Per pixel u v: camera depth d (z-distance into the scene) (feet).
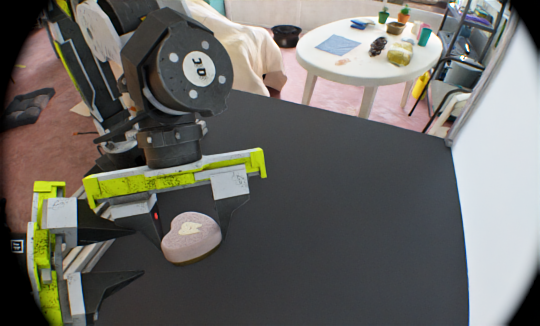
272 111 2.756
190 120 0.786
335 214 1.860
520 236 1.147
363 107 5.443
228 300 1.429
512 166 1.389
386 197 1.978
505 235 1.282
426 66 5.003
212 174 0.825
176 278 1.504
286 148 2.347
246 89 6.032
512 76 1.559
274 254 1.637
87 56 1.222
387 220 1.831
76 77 1.217
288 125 2.590
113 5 0.592
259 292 1.468
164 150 0.743
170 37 0.530
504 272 1.181
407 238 1.728
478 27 7.031
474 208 1.711
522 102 1.397
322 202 1.932
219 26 5.897
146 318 1.329
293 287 1.493
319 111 2.777
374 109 7.845
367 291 1.477
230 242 1.687
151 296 1.418
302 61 4.981
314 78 6.053
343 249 1.670
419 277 1.532
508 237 1.249
